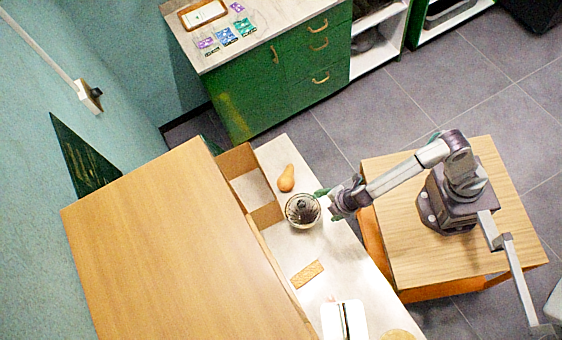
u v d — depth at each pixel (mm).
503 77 2596
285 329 550
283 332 549
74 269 631
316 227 1436
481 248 1440
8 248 505
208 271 599
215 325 564
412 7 2482
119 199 671
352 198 1041
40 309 499
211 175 669
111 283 610
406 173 943
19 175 628
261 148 1606
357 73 2624
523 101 2503
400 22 2464
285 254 1408
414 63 2732
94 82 1538
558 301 810
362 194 992
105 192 680
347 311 1297
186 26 1952
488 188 1313
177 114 2666
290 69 2178
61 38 1413
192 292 588
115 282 609
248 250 605
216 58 1844
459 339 1981
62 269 598
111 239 641
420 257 1453
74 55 1463
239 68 1968
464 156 941
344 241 1402
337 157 2497
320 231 1428
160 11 1998
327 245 1403
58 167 786
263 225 1419
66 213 672
